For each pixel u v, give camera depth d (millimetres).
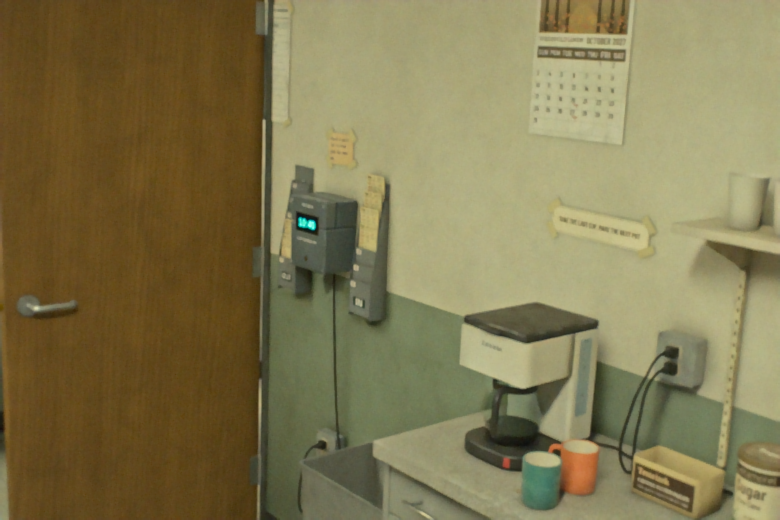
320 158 3341
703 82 2217
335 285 3348
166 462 3572
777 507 1996
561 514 2089
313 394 3514
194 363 3570
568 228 2550
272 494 3792
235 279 3613
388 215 3093
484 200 2774
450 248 2899
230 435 3725
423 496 2371
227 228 3553
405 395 3124
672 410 2367
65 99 3102
